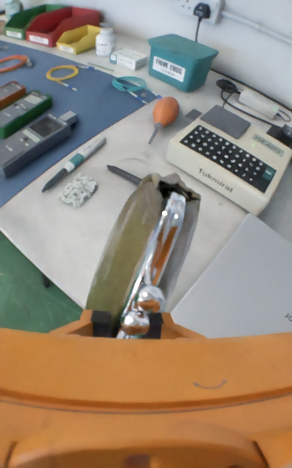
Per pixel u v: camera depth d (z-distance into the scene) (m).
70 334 0.112
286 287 0.394
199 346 0.095
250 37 0.639
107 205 0.470
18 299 1.086
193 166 0.496
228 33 0.669
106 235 0.442
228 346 0.095
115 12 0.814
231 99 0.696
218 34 0.691
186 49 0.596
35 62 0.712
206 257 0.443
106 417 0.060
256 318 0.365
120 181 0.498
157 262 0.138
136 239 0.155
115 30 0.884
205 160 0.474
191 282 0.420
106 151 0.532
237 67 0.745
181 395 0.068
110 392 0.068
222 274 0.393
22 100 0.557
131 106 0.615
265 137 0.537
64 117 0.535
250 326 0.359
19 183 0.470
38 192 0.467
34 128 0.505
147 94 0.649
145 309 0.114
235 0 0.566
